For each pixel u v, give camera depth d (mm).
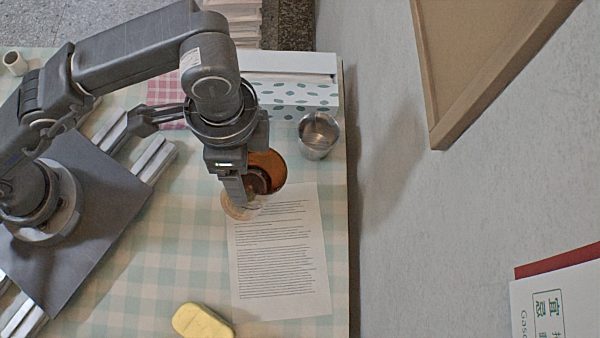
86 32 1919
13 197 613
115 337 708
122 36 404
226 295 745
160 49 384
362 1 885
